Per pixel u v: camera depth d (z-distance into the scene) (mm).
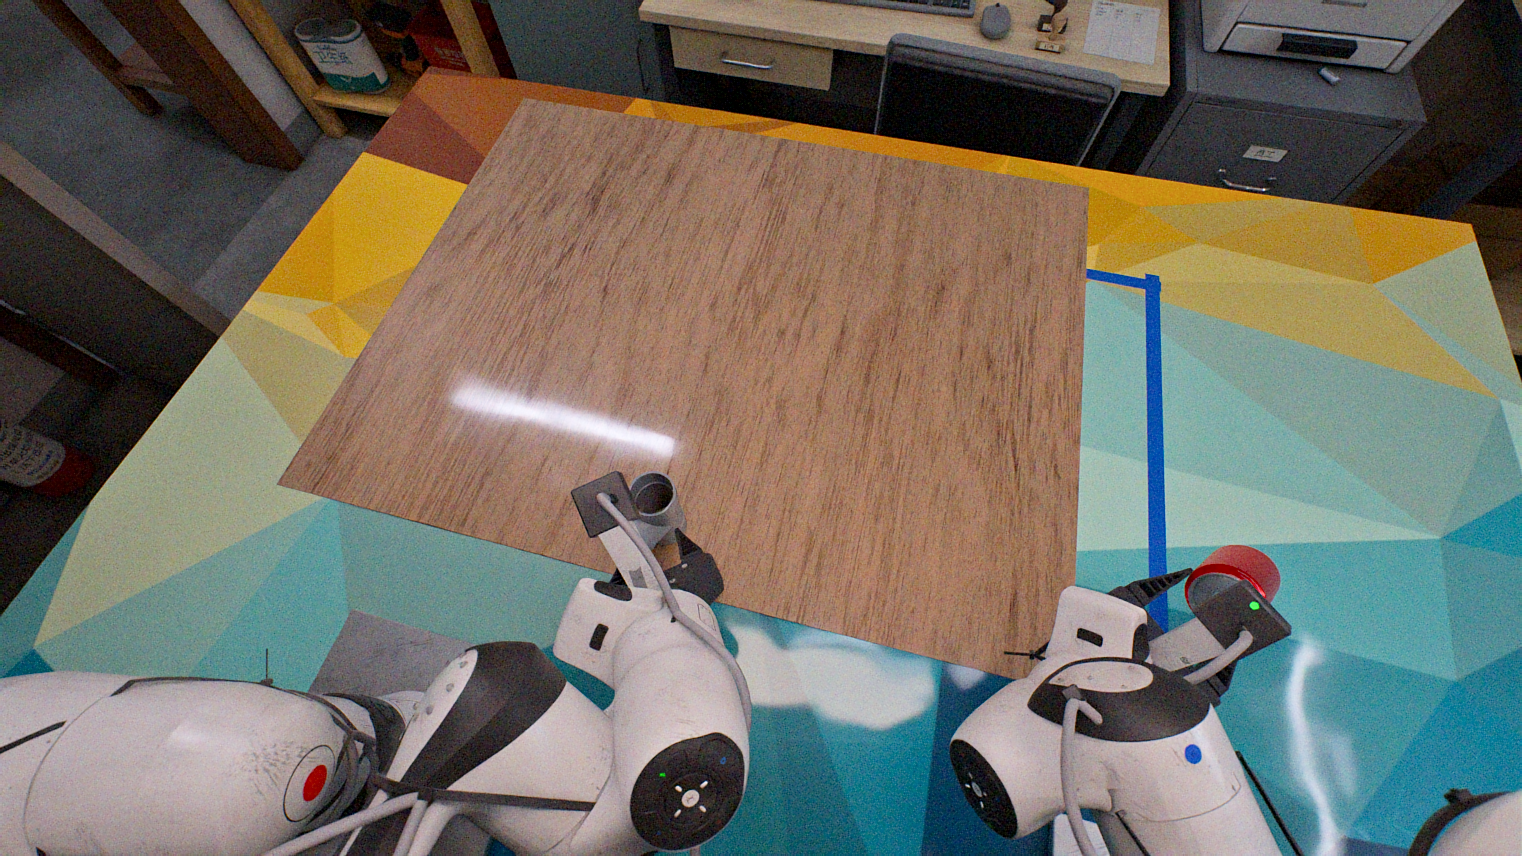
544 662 420
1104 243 1056
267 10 2159
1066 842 668
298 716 417
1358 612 780
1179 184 1113
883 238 1068
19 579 1680
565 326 1000
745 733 405
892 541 832
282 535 856
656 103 1243
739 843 685
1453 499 843
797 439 902
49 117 2529
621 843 380
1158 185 1113
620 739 394
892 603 795
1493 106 1791
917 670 761
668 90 1732
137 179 2360
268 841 391
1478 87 1762
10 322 1694
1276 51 1406
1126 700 407
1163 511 843
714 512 855
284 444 919
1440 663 752
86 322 1585
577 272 1050
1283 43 1368
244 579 830
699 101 2234
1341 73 1400
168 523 868
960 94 1218
